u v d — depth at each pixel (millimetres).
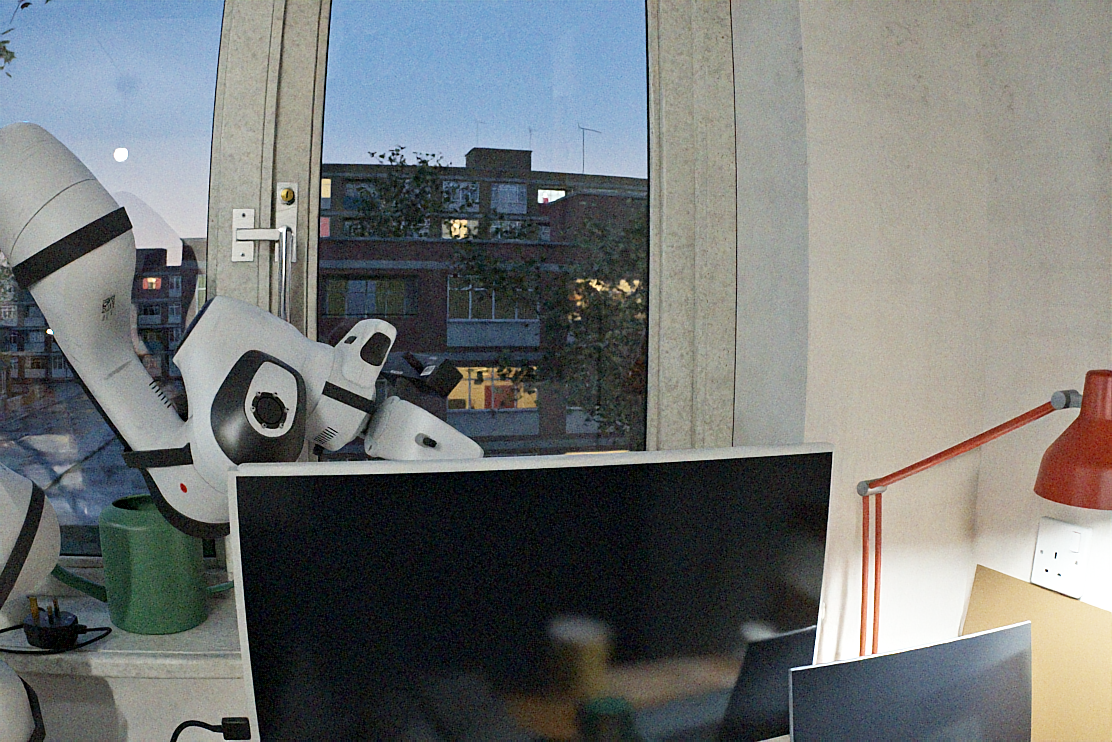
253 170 883
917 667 718
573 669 679
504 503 651
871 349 932
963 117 958
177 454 648
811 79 886
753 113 998
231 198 878
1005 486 952
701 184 1035
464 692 654
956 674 723
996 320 971
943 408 974
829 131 897
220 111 882
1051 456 645
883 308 934
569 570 671
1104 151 769
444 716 650
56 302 614
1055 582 844
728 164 1044
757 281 1009
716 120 1035
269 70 877
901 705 706
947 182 954
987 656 733
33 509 588
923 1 931
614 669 690
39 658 678
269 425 644
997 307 968
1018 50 882
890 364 943
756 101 989
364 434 832
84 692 711
